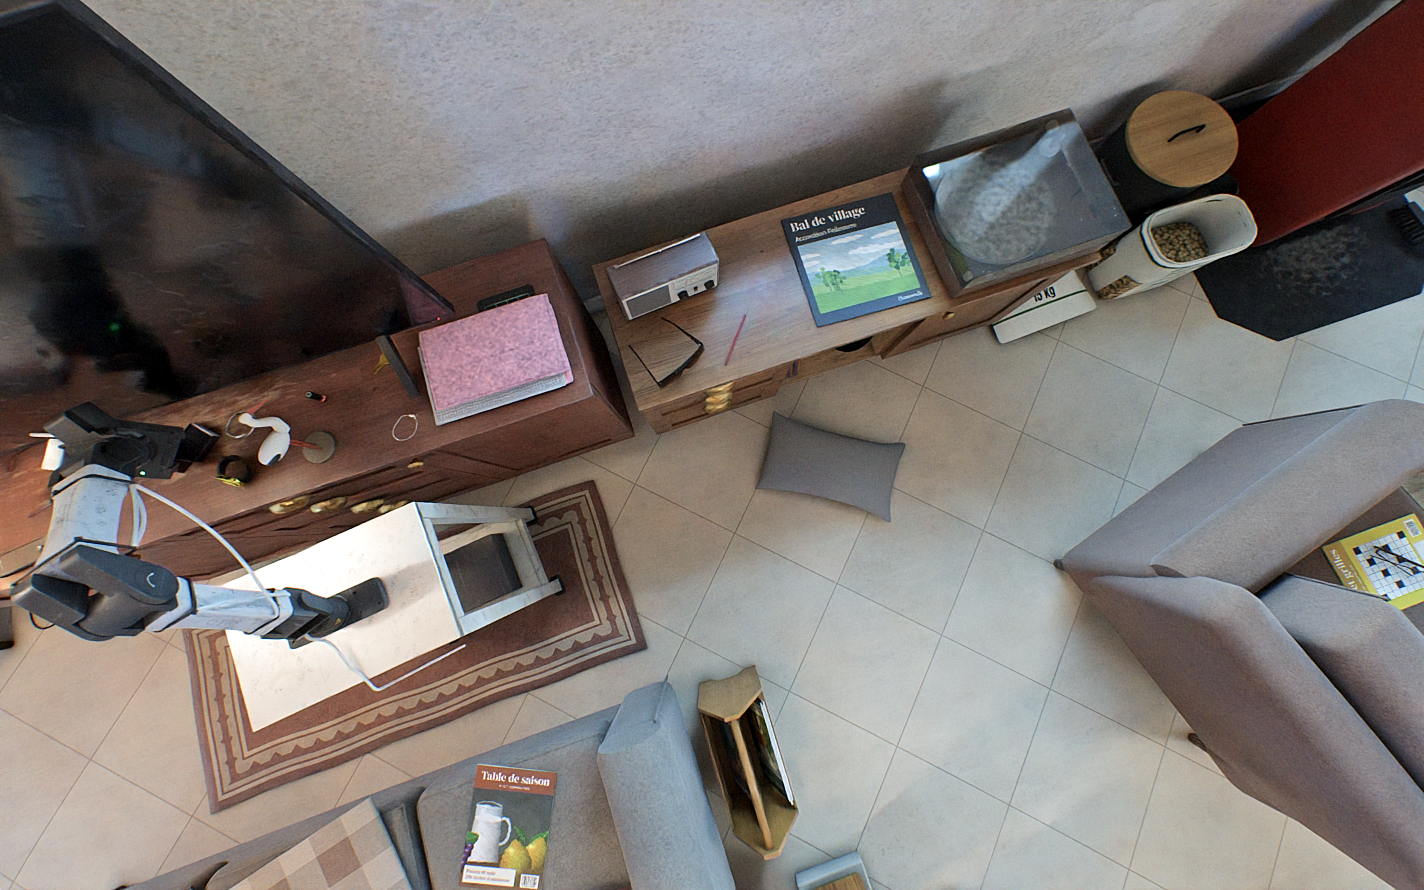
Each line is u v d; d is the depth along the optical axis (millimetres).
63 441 893
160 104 566
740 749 1513
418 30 912
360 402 1222
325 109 991
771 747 1659
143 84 544
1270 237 2086
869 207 1514
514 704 1911
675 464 2057
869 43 1276
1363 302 2160
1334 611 1232
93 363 928
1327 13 1855
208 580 1987
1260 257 2194
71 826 1852
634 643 1937
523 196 1392
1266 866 1824
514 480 2048
